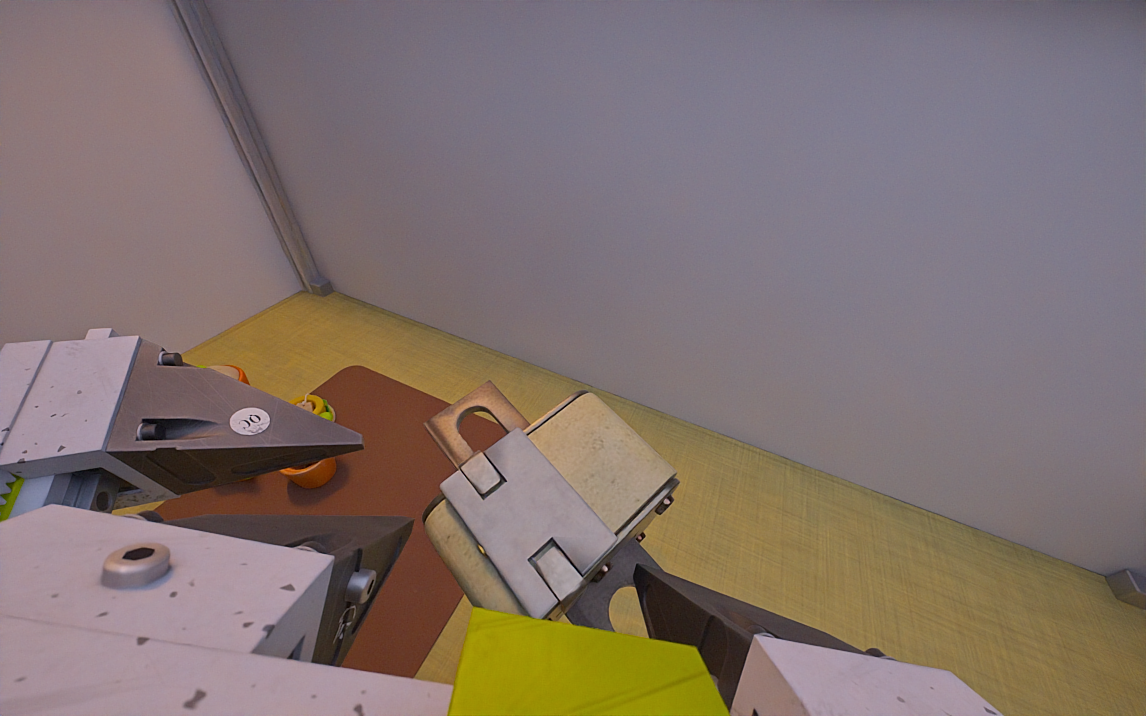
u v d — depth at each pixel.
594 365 0.630
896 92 0.309
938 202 0.338
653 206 0.440
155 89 0.531
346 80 0.507
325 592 0.065
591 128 0.418
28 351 0.120
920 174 0.332
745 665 0.073
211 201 0.626
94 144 0.498
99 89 0.488
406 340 0.718
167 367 0.132
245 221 0.679
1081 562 0.483
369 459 0.533
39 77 0.446
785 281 0.429
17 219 0.464
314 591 0.060
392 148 0.541
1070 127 0.283
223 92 0.573
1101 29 0.254
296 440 0.139
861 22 0.295
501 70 0.421
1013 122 0.293
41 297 0.500
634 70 0.372
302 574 0.059
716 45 0.337
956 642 0.419
